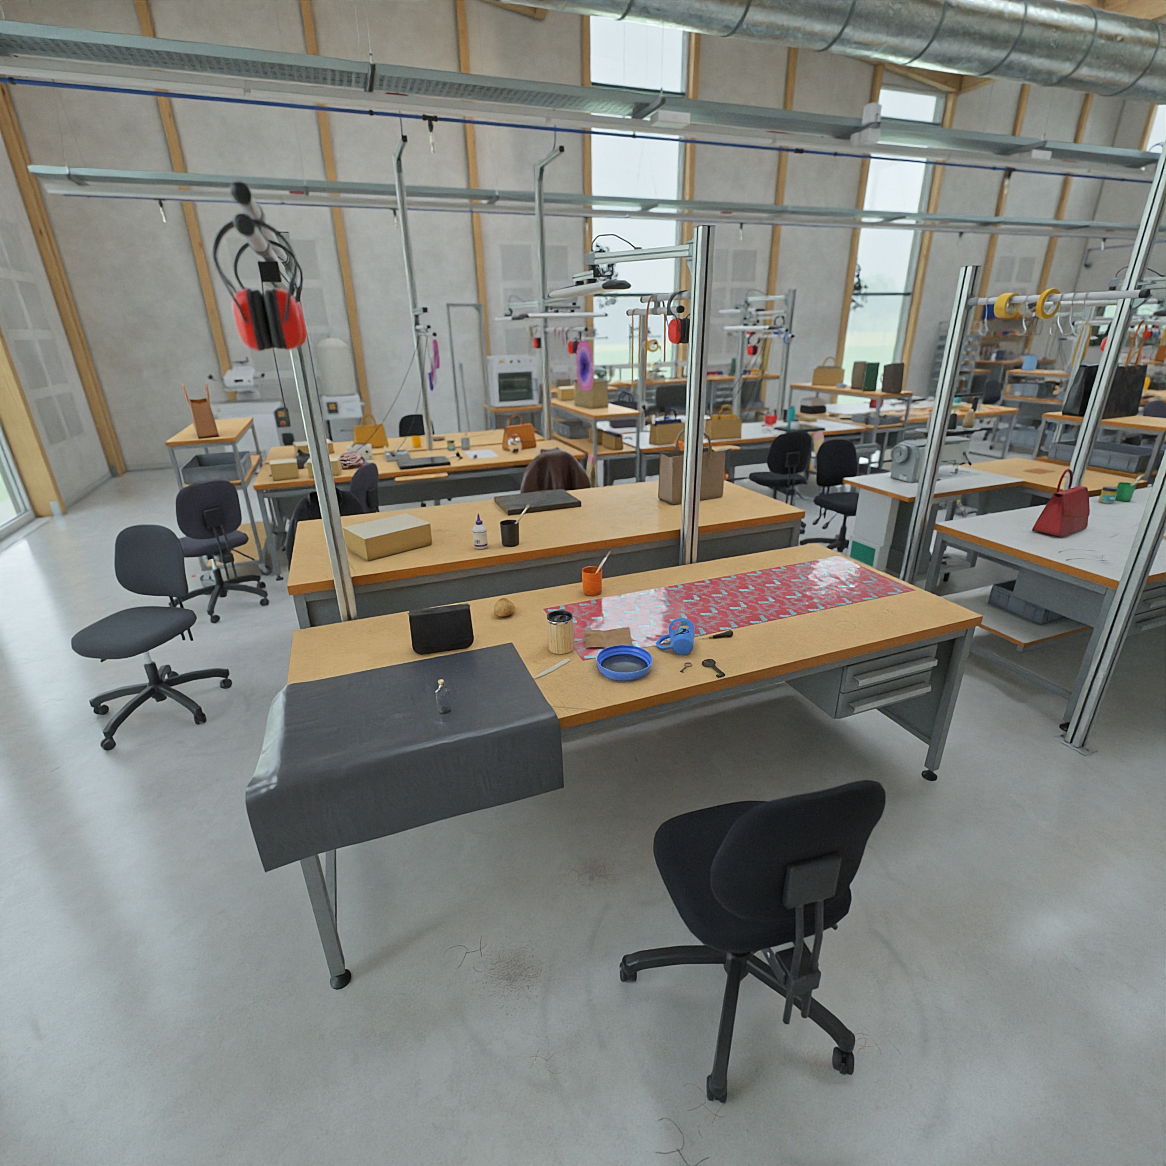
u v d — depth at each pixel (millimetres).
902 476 4067
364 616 2470
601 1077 1562
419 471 4827
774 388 11993
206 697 3235
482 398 10059
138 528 2993
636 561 2844
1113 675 3256
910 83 10771
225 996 1772
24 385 6424
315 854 1572
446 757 1614
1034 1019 1670
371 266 8837
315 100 3980
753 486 7171
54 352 7243
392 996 1762
